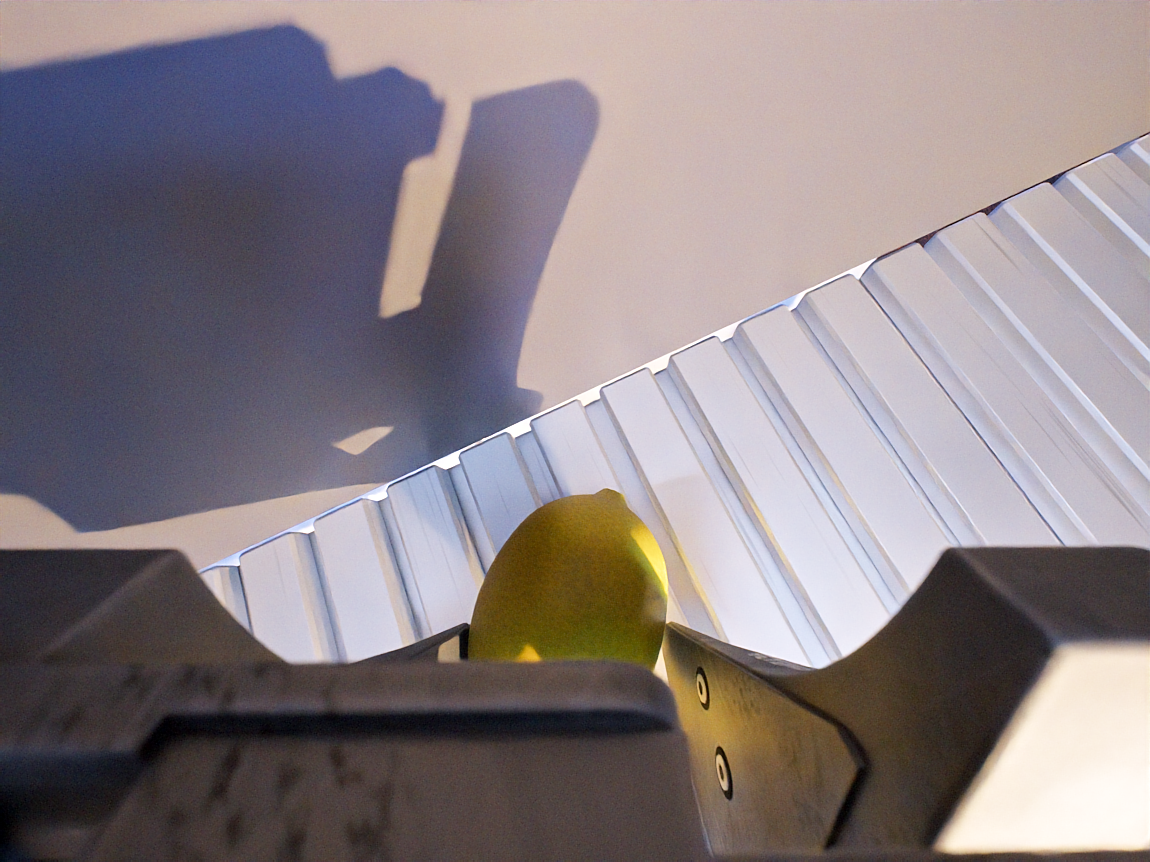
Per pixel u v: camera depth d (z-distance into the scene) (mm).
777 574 170
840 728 56
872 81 95
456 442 174
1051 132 154
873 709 51
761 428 175
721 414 178
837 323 184
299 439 124
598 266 112
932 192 156
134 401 87
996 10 92
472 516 187
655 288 134
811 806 61
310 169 63
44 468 93
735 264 142
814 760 60
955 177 153
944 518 169
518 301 111
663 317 153
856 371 179
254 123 56
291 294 80
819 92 91
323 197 67
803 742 63
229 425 106
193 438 104
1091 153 188
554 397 176
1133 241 184
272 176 62
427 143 67
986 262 186
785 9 72
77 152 51
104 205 56
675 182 97
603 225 99
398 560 185
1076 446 162
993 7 91
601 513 130
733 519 177
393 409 131
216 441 109
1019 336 178
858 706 53
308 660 166
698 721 107
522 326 121
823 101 94
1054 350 173
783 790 69
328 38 51
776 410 188
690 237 118
